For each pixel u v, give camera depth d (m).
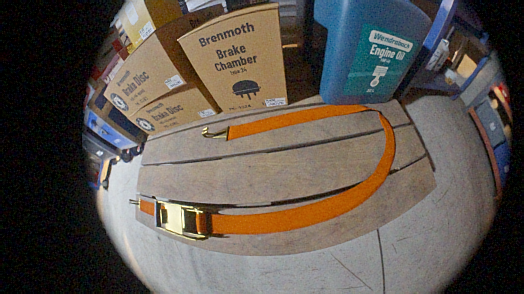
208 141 0.318
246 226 0.212
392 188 0.242
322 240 0.199
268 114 0.360
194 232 0.173
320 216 0.225
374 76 0.270
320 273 0.235
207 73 0.226
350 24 0.162
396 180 0.251
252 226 0.213
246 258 0.260
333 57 0.241
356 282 0.197
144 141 0.371
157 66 0.145
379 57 0.218
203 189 0.249
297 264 0.257
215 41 0.170
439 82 0.472
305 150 0.303
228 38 0.173
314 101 0.382
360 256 0.254
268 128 0.334
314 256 0.271
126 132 0.227
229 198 0.243
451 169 0.349
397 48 0.190
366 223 0.209
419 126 0.499
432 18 0.377
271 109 0.372
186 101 0.278
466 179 0.286
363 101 0.360
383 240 0.270
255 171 0.278
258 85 0.293
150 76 0.152
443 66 0.590
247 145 0.312
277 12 0.150
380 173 0.263
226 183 0.261
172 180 0.250
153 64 0.135
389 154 0.286
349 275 0.219
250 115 0.375
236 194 0.249
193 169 0.274
